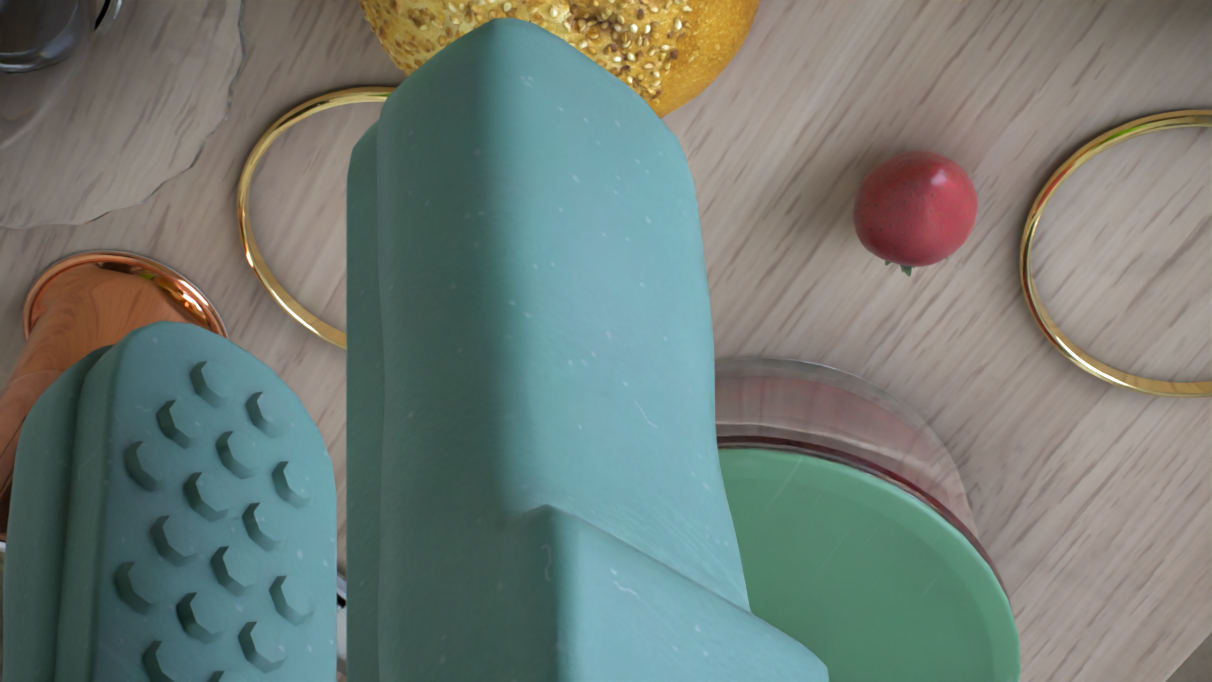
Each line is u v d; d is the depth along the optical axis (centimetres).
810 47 49.8
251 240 54.1
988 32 49.1
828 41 49.7
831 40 49.7
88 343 53.2
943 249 49.5
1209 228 51.0
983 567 50.5
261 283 54.6
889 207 49.0
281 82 52.0
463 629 10.9
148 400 14.7
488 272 12.3
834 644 51.9
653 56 46.7
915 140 50.7
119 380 14.7
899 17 49.2
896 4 49.0
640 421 12.3
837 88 50.3
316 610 14.9
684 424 12.6
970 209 49.4
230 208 54.0
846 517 50.1
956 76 49.7
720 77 50.5
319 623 14.8
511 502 11.2
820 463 49.6
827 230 52.3
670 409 12.6
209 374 15.2
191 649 13.9
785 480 49.8
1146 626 57.3
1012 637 51.5
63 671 13.5
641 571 11.1
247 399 15.4
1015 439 54.7
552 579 10.7
